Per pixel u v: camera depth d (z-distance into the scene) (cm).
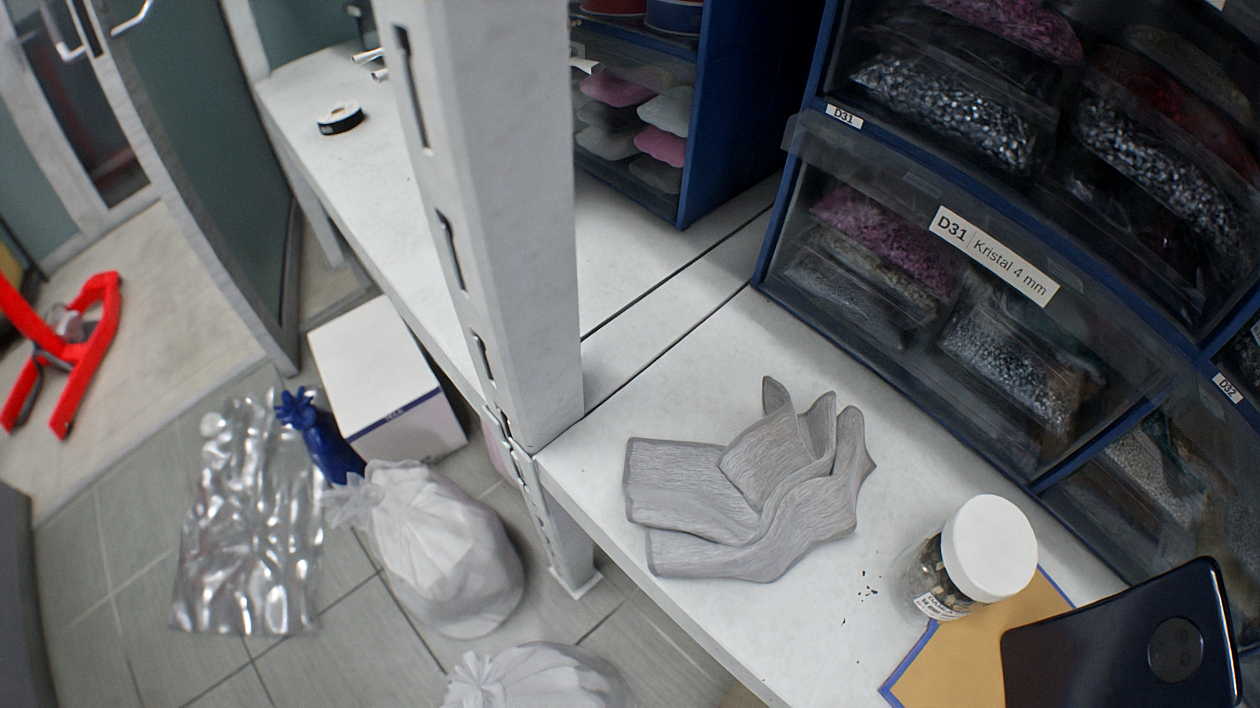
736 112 42.4
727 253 46.6
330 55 95.0
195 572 74.2
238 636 67.5
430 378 83.1
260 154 121.1
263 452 95.1
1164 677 8.9
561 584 81.5
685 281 43.9
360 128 65.6
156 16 59.4
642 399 35.6
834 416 30.3
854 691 21.7
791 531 26.5
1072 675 14.7
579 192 52.8
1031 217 21.0
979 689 20.0
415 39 12.7
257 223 109.2
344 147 61.7
